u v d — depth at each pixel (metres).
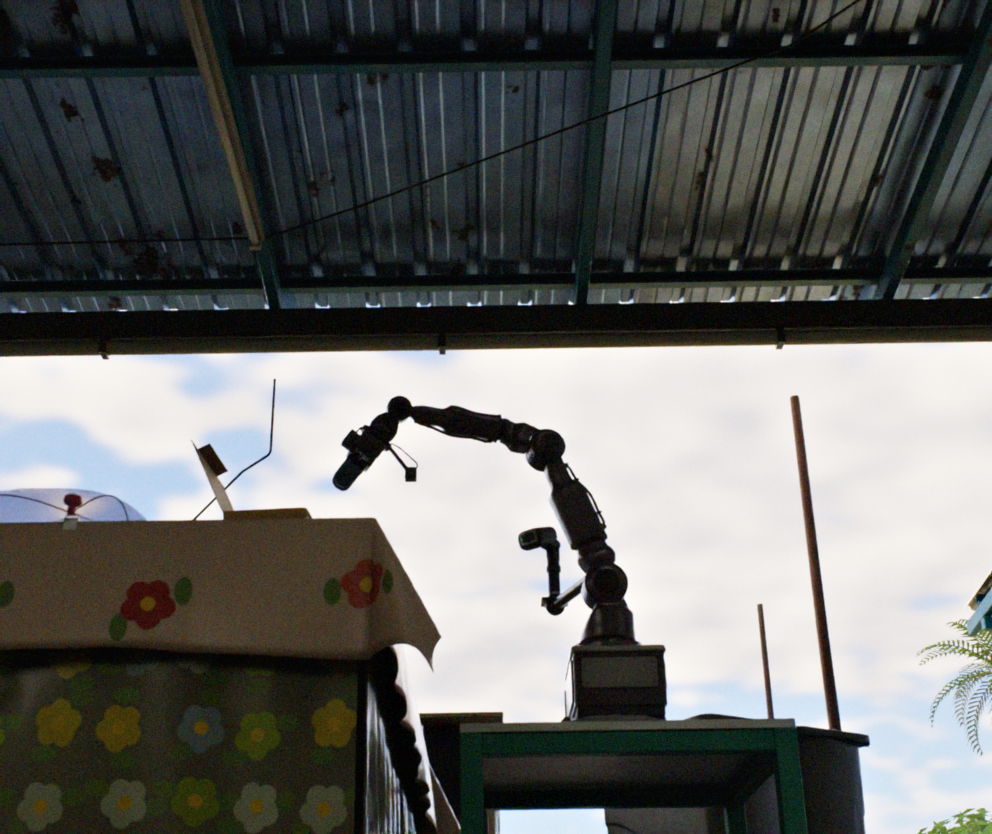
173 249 4.790
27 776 1.639
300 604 1.699
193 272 4.901
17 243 4.514
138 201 4.613
